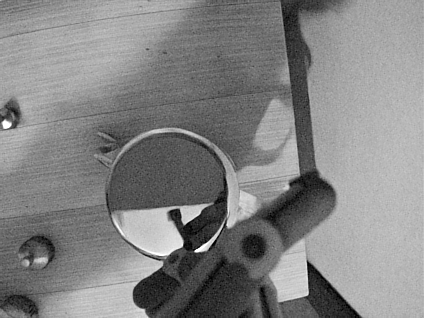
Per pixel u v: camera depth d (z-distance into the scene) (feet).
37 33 0.951
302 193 0.267
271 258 0.236
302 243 1.179
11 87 0.966
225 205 0.583
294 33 1.532
